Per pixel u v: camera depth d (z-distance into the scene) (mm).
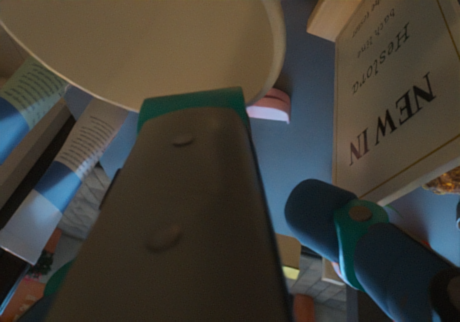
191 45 119
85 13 107
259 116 265
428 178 81
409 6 120
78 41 103
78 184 243
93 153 248
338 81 165
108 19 113
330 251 77
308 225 83
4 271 1448
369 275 65
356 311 1269
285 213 90
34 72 194
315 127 285
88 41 105
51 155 1837
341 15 184
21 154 1714
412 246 65
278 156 334
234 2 131
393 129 101
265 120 294
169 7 130
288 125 292
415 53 105
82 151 240
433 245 409
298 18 208
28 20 91
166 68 112
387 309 62
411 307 56
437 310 51
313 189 89
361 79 138
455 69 84
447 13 96
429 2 107
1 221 1577
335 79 170
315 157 320
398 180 90
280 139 311
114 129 267
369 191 102
